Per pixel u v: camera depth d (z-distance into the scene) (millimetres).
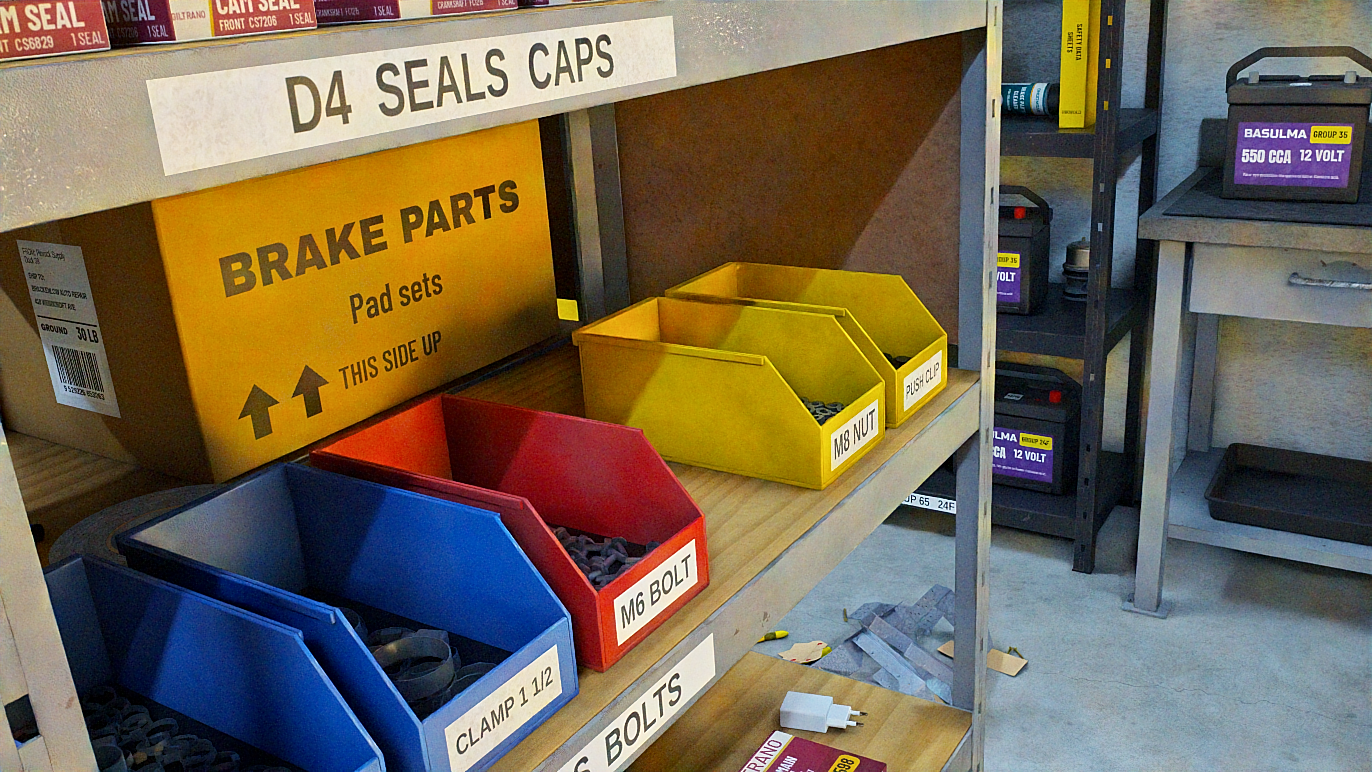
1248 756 1908
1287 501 2357
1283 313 2026
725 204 1223
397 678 641
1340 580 2408
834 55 759
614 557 754
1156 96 2502
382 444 799
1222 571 2476
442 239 1148
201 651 586
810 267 1192
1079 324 2432
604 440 767
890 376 980
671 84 611
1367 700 2024
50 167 347
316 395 1042
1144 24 2473
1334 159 2026
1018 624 2335
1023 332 2416
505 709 600
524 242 1250
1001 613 2378
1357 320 1966
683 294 1064
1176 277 2110
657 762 1200
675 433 945
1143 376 2700
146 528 657
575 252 1344
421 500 671
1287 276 2004
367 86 443
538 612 647
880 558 2631
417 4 495
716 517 855
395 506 686
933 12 885
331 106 430
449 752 568
